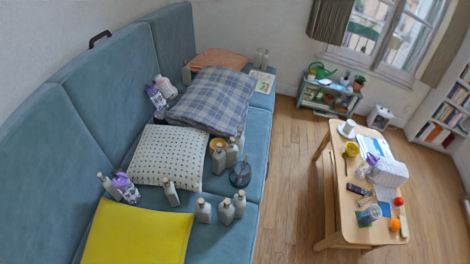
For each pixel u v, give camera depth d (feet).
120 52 2.438
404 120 6.276
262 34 5.433
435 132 5.370
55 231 1.617
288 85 6.585
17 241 1.047
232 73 3.944
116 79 2.515
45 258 1.387
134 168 2.484
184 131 2.940
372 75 5.405
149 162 2.516
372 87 5.778
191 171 2.556
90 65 1.960
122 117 2.848
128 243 1.741
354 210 2.778
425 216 4.006
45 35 1.531
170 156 2.600
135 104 3.135
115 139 2.759
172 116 3.052
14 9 0.919
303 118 6.142
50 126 1.538
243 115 3.662
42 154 1.463
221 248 2.203
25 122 1.218
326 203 3.748
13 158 1.093
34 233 1.297
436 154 5.832
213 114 3.275
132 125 3.160
